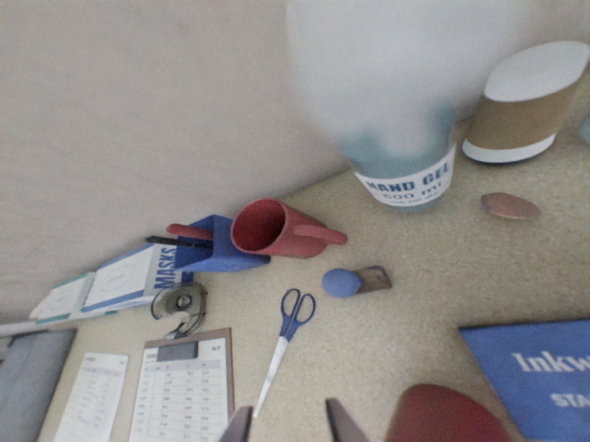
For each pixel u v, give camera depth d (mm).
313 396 206
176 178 268
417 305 193
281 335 245
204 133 209
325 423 192
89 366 436
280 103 191
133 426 302
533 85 129
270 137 228
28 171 219
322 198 307
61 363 494
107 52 136
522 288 164
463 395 153
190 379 285
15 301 824
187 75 157
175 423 268
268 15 132
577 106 195
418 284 200
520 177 194
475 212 201
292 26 139
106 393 370
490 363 146
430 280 196
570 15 159
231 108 188
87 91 156
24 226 318
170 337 282
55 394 463
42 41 126
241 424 105
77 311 425
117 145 206
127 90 160
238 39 141
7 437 401
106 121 181
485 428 124
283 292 273
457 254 194
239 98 180
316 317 237
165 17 125
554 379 130
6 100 153
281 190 339
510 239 180
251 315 284
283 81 172
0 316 1128
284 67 162
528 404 131
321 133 234
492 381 142
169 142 213
